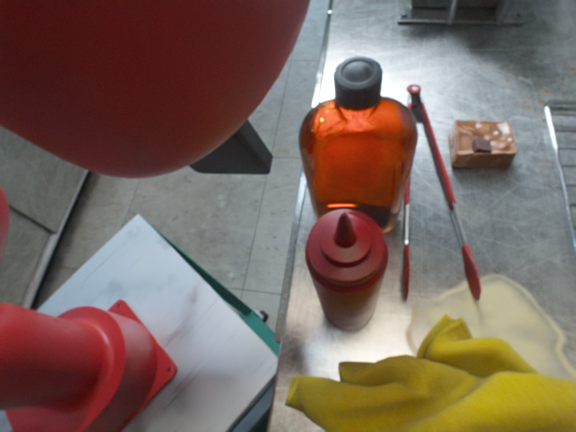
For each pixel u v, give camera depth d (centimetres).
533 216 38.0
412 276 37.3
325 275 21.6
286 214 144.6
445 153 43.2
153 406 41.1
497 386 27.9
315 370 34.7
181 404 40.7
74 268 149.3
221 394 40.6
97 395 35.3
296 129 163.8
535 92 45.2
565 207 37.2
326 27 64.0
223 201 152.4
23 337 27.2
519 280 35.3
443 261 37.5
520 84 46.1
